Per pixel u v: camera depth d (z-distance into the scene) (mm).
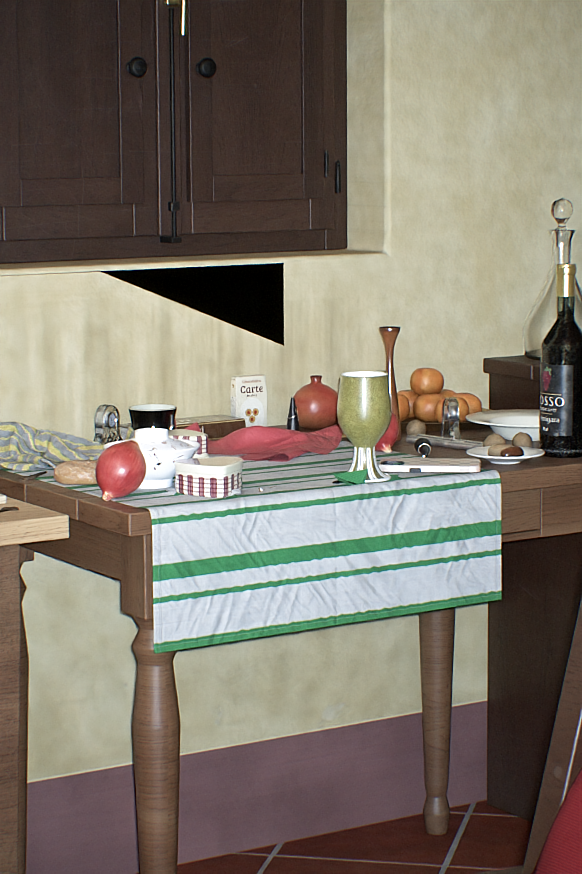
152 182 3887
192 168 3906
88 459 3472
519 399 4102
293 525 3179
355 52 4077
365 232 4095
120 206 3858
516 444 3581
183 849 3947
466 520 3346
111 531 3220
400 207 4049
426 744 4079
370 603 3266
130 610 3165
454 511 3332
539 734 4130
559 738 2071
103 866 3862
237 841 4007
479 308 4170
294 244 4077
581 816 1914
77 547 3313
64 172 3782
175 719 3182
